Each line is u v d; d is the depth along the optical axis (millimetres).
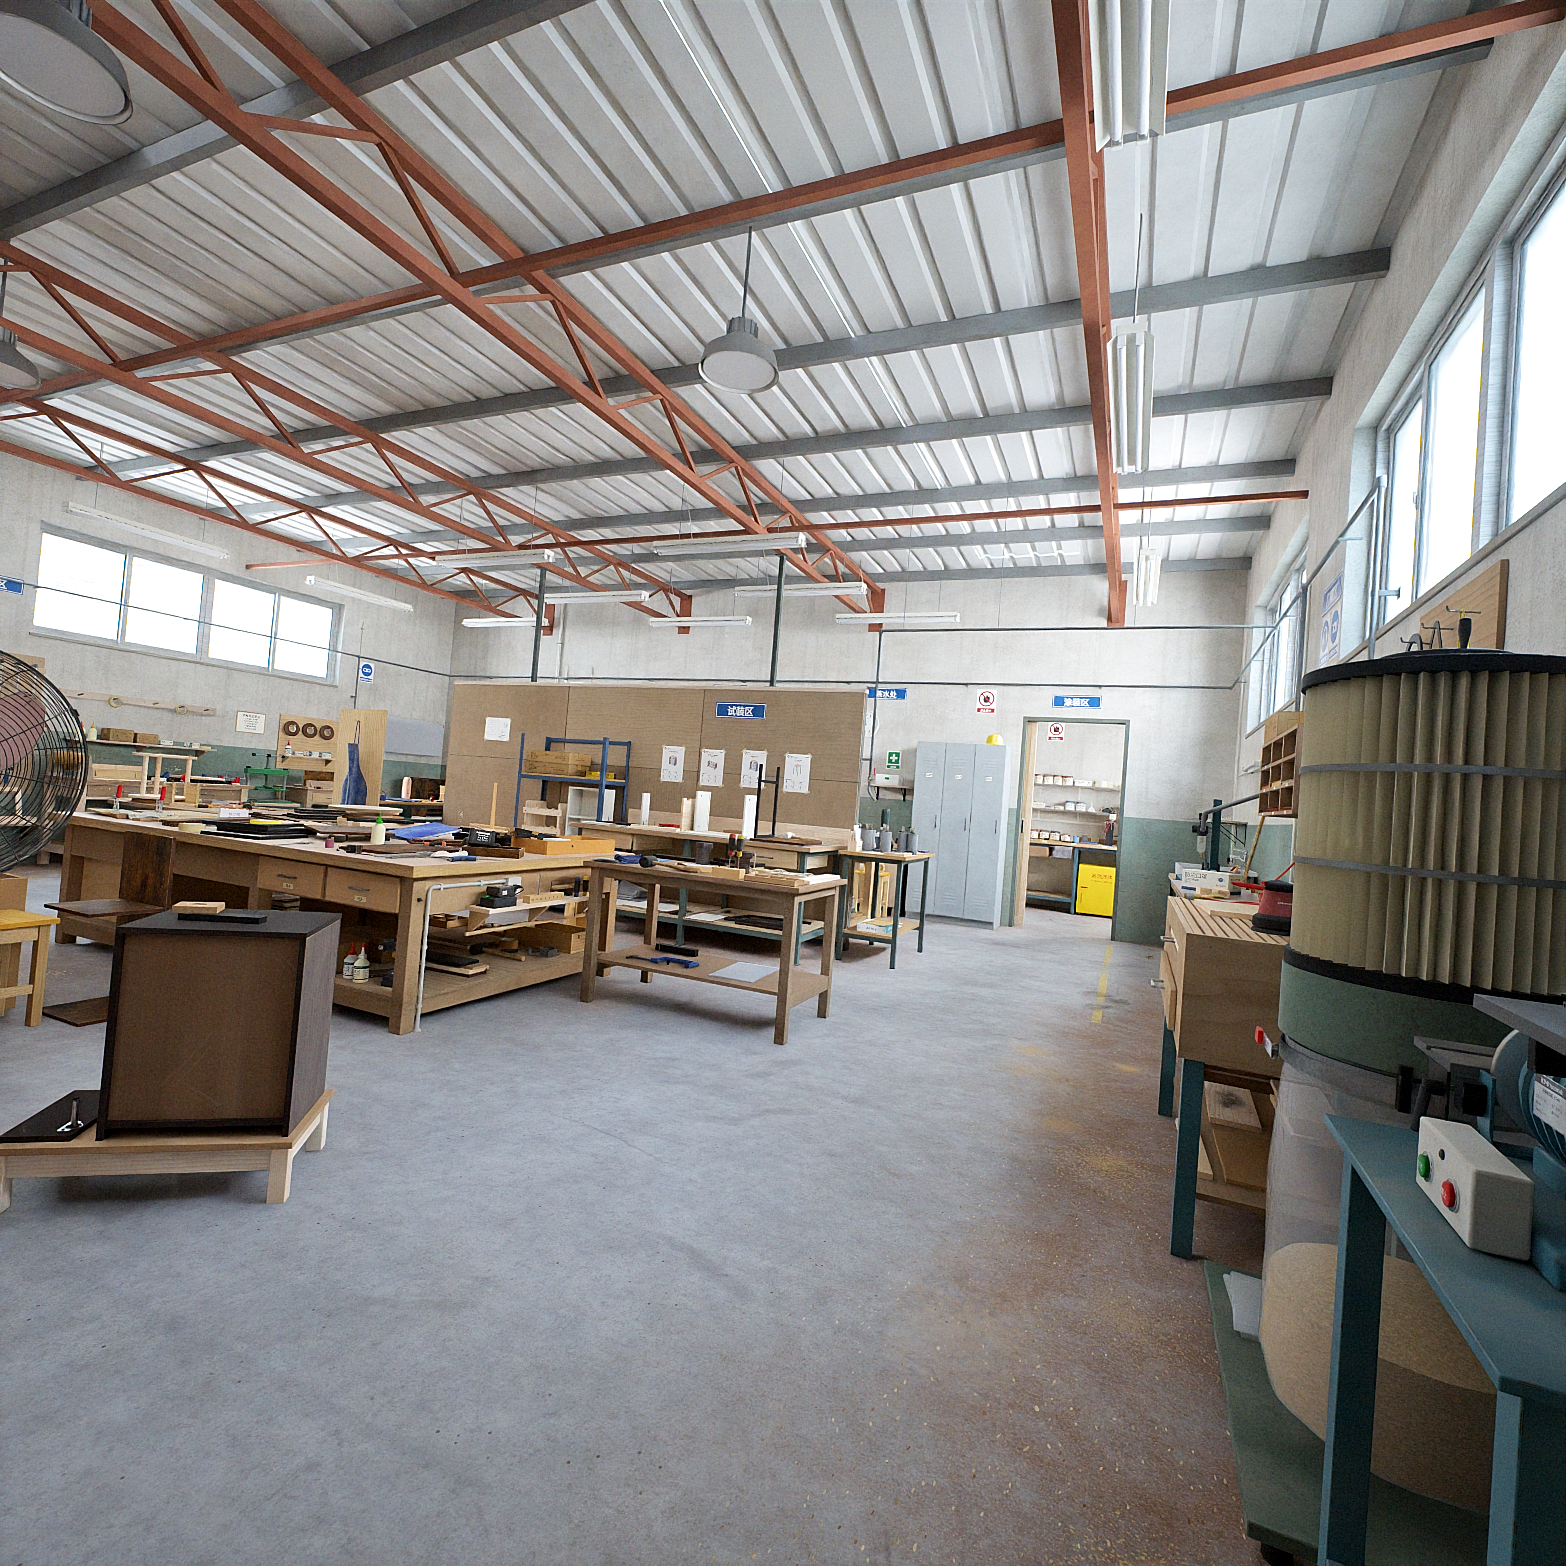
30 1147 1880
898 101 2816
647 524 7279
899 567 8351
